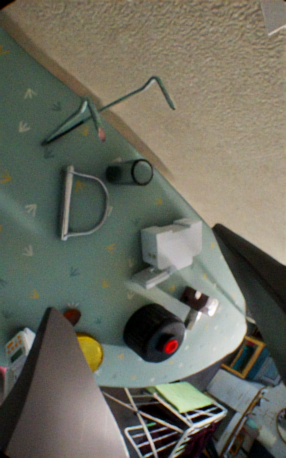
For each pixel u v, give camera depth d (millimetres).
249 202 312
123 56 169
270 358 2443
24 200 209
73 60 196
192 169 319
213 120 205
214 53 126
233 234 55
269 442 1819
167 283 359
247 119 177
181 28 116
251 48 106
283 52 98
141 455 897
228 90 157
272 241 380
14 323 216
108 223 277
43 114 200
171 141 281
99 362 288
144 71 181
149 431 1189
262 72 119
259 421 2123
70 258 253
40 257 230
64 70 219
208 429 958
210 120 207
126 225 293
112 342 312
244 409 1975
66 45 174
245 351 2576
